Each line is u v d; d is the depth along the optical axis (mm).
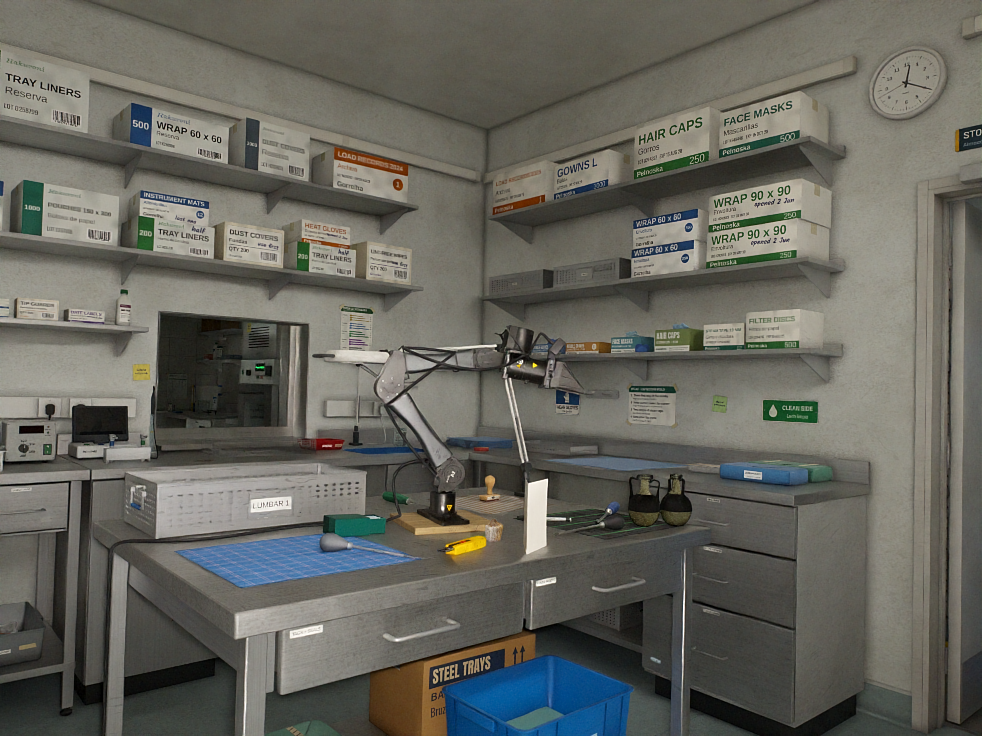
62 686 2746
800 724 2617
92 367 3408
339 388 4231
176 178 3651
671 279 3449
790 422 3255
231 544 1559
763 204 3067
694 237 3321
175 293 3647
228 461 3190
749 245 3109
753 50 3461
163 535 1595
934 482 2835
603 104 4165
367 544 1593
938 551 2860
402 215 4512
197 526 1642
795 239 2951
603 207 4055
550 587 1559
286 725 2725
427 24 3528
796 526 2605
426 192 4628
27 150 3243
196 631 1414
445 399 4721
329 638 1225
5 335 3189
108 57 3454
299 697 2971
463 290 4818
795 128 2983
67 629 2756
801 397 3223
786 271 3145
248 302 3886
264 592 1211
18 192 3040
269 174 3635
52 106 3046
